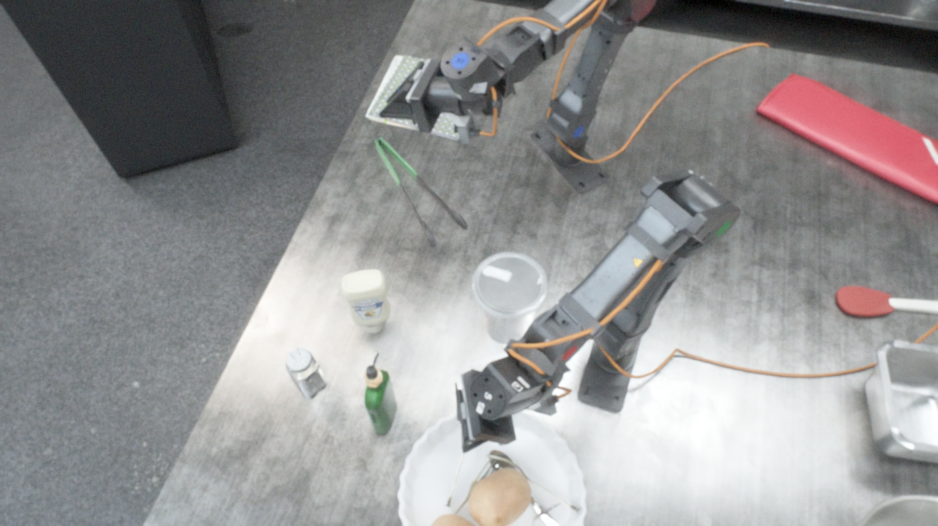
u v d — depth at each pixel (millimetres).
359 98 2754
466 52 975
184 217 2436
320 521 1021
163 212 2451
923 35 2886
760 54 1573
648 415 1101
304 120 2692
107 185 2528
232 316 2206
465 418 952
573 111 1253
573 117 1255
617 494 1033
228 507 1036
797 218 1312
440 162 1412
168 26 2101
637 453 1067
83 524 1856
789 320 1190
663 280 935
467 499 1017
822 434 1077
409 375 1149
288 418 1112
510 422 977
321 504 1035
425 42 1624
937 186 1304
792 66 1548
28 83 2850
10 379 2101
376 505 1032
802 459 1056
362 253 1290
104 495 1898
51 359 2136
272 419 1112
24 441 1990
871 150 1362
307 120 2692
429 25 1659
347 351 1177
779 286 1229
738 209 845
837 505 1017
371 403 989
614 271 839
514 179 1382
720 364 1142
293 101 2753
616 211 1331
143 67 2182
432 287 1244
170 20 2088
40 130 2695
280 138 2641
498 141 1441
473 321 1203
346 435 1094
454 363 1159
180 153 2509
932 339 1164
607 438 1081
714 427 1087
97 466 1944
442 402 1121
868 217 1309
